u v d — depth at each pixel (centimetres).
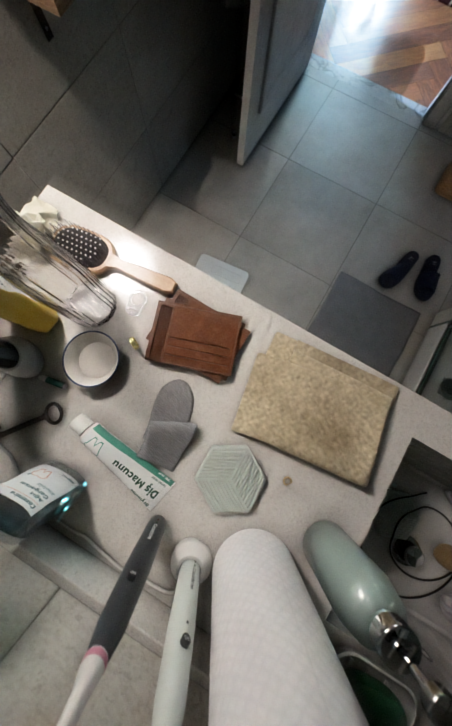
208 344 36.2
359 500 34.5
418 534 49.1
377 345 124.4
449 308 120.0
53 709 20.0
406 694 30.2
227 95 144.8
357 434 34.4
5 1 54.8
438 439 35.5
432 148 139.9
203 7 100.7
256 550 29.3
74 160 86.6
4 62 59.5
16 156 71.2
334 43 149.6
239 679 17.1
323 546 29.3
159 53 94.0
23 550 29.1
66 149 82.4
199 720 24.6
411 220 134.0
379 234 132.9
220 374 35.6
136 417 36.0
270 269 130.4
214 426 35.8
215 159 139.1
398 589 47.8
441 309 127.3
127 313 38.1
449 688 33.9
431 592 47.6
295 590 24.2
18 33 59.0
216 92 136.4
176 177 137.7
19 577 27.3
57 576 28.7
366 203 135.4
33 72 65.0
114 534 33.9
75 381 34.6
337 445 34.2
